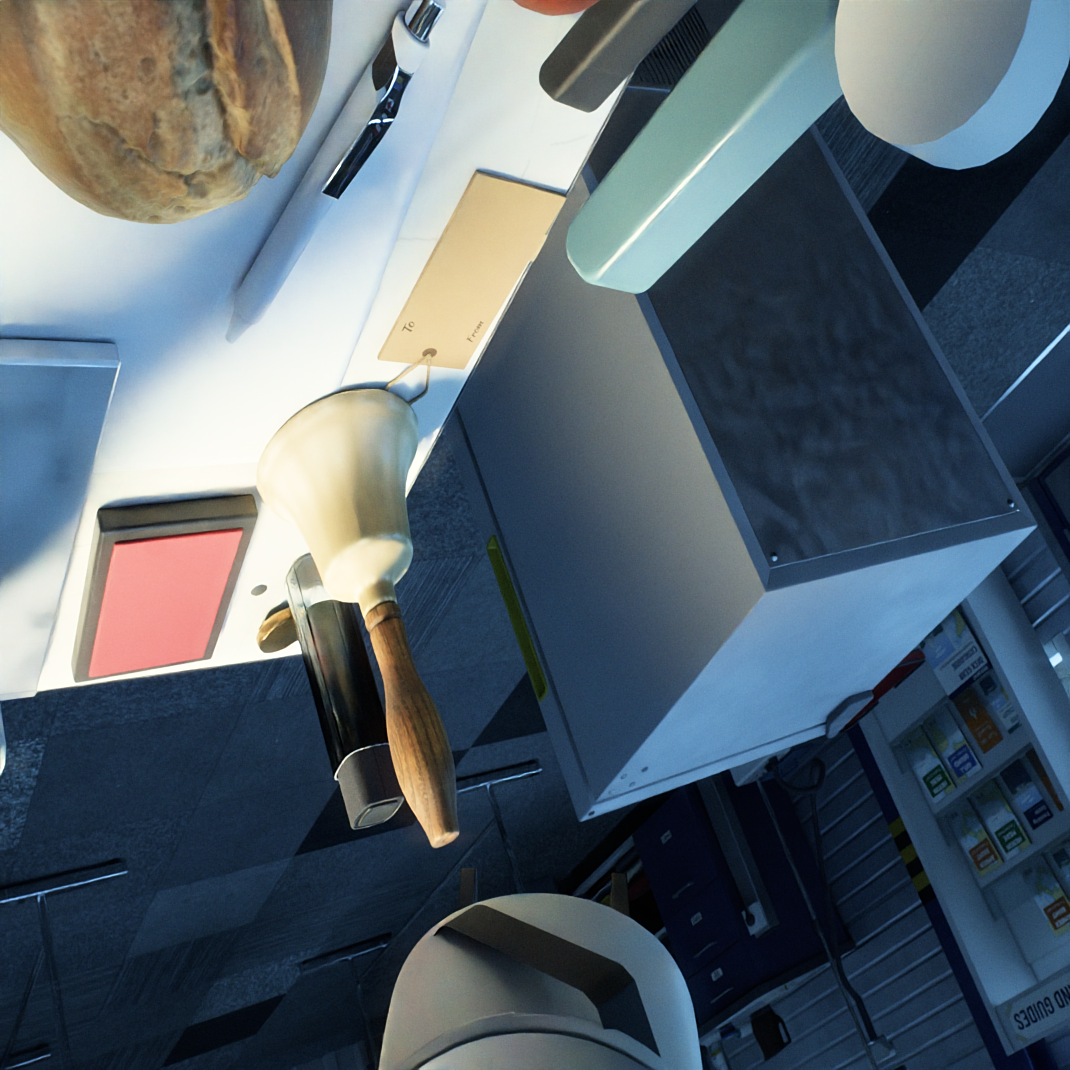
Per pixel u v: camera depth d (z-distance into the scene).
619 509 1.264
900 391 1.327
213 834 3.323
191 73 0.245
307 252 0.417
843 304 1.366
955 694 4.179
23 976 3.514
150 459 0.465
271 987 4.889
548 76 0.375
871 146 2.190
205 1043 5.124
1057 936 4.125
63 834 2.889
